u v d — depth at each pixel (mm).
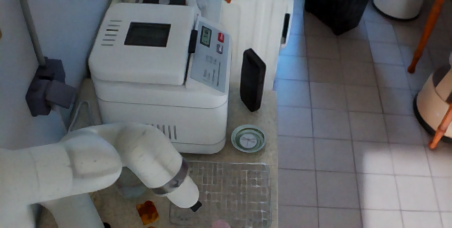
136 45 1101
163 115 1158
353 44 2964
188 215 1172
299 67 2790
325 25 3064
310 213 2177
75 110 1358
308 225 2136
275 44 2288
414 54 2727
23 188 605
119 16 1167
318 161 2368
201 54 1156
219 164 1276
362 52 2922
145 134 732
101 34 1120
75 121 1332
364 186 2291
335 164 2364
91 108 1367
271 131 1361
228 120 1375
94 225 835
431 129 2505
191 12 1196
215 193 1218
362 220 2169
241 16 2166
